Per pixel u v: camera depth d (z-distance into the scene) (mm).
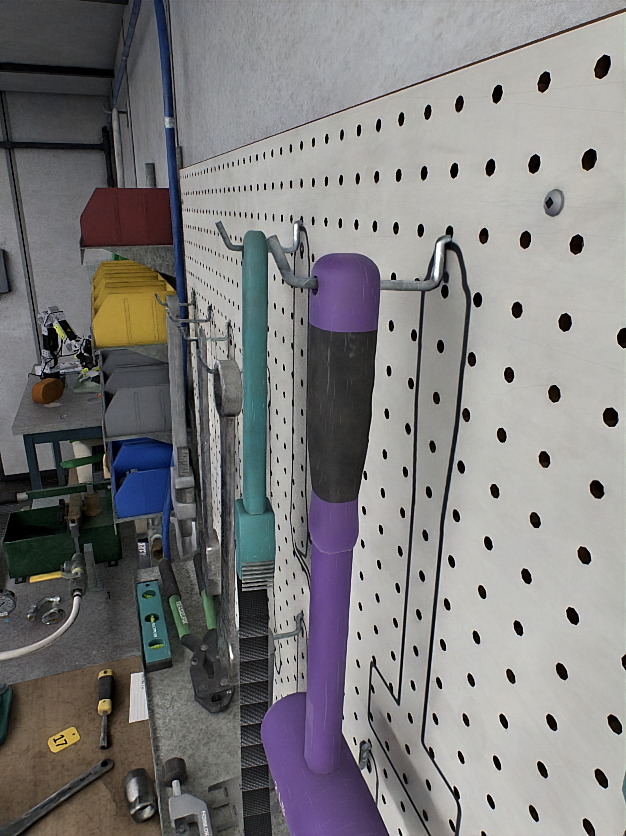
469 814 297
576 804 219
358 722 442
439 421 283
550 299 203
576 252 192
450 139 248
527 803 248
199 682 893
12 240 3618
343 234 367
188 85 966
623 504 183
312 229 418
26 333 3815
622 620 189
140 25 1541
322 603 289
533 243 208
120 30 2185
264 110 582
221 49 723
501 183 221
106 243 1059
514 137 211
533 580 229
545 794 236
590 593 201
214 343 851
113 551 1788
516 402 227
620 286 175
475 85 228
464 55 274
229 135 733
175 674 926
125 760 1035
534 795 243
